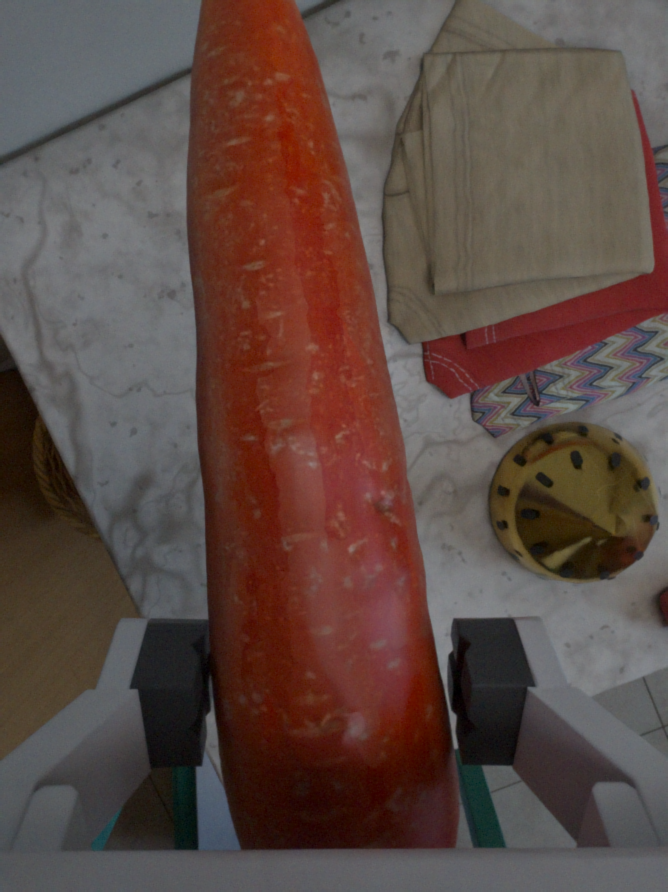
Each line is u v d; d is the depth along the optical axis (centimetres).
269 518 11.1
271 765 11.0
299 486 11.0
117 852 8.2
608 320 41.2
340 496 11.2
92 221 42.7
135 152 42.1
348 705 10.9
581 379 41.7
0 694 80.8
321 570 10.9
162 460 44.6
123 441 44.5
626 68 40.8
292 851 8.2
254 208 11.3
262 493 11.1
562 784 11.0
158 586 45.7
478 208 40.0
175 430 44.3
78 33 33.6
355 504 11.2
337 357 11.3
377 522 11.4
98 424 44.4
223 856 8.1
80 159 42.3
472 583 45.1
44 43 33.2
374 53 41.0
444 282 40.3
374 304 12.4
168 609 45.9
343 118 41.6
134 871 7.9
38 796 9.5
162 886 7.7
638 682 129.5
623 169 39.2
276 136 11.4
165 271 43.0
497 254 39.9
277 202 11.3
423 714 11.5
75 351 43.8
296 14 12.2
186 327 43.4
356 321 11.7
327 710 10.9
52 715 88.3
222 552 11.6
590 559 40.1
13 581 92.0
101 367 43.9
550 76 39.9
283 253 11.3
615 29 40.5
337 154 12.1
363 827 10.9
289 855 8.1
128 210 42.6
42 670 90.1
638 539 40.4
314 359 11.2
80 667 98.7
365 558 11.2
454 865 8.0
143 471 44.7
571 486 39.7
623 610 45.1
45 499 108.5
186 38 38.6
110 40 35.5
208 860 8.0
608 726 10.5
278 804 11.1
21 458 106.7
